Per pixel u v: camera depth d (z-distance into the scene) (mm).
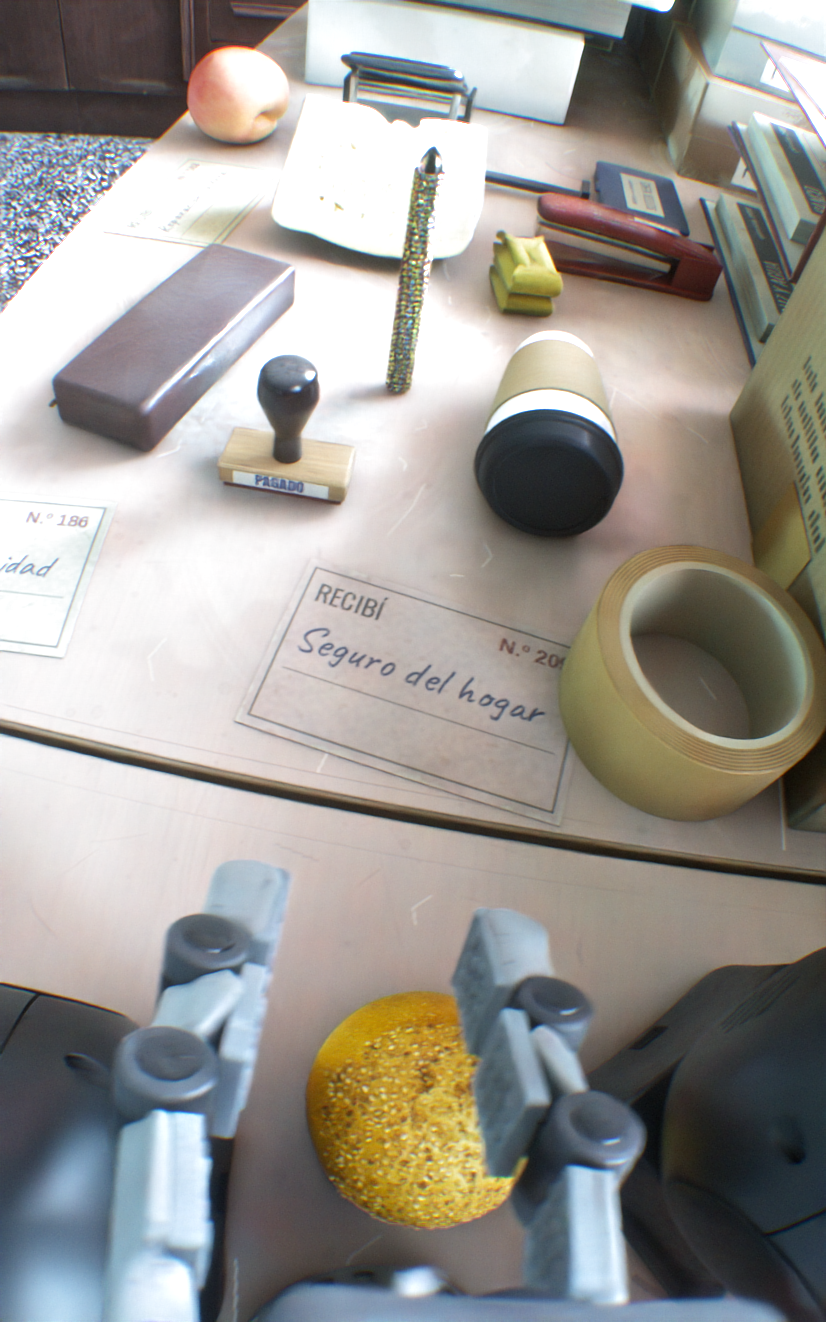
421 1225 206
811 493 331
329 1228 216
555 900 283
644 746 276
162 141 565
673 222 550
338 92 654
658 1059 217
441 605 345
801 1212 127
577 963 272
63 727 295
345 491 357
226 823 284
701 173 636
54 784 282
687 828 304
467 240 460
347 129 433
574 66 615
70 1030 136
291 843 283
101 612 324
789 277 408
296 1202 219
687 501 401
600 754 300
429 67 482
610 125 691
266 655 322
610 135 674
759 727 323
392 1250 214
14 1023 129
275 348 426
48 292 439
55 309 430
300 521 361
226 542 350
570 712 314
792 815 305
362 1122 208
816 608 314
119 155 2015
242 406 397
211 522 355
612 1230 77
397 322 375
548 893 284
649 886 290
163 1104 81
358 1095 212
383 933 270
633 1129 92
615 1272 71
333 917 271
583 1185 83
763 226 568
